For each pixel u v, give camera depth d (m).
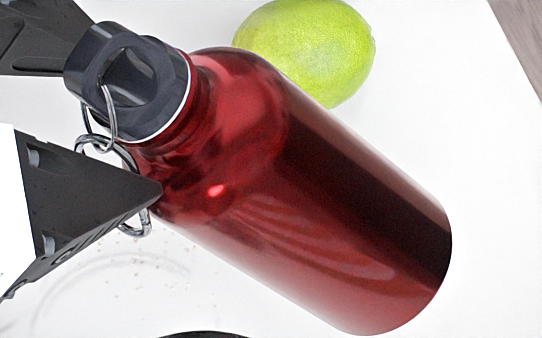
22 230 0.385
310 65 0.633
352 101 0.679
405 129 0.669
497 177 0.651
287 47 0.631
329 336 0.609
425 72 0.687
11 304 0.626
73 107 0.685
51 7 0.449
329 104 0.650
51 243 0.393
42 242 0.390
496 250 0.629
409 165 0.657
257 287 0.625
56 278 0.632
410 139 0.665
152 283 0.628
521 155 0.657
